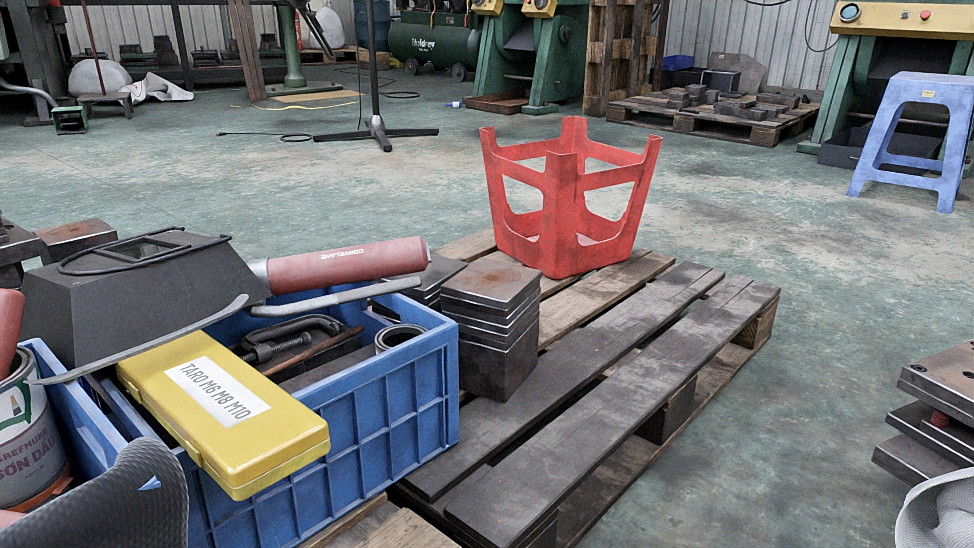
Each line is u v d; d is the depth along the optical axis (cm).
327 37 632.3
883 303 170.1
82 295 71.0
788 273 187.2
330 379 74.3
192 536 66.4
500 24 424.5
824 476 109.8
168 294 77.6
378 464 85.1
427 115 402.7
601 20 394.9
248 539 72.9
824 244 208.6
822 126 319.9
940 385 66.4
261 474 56.8
